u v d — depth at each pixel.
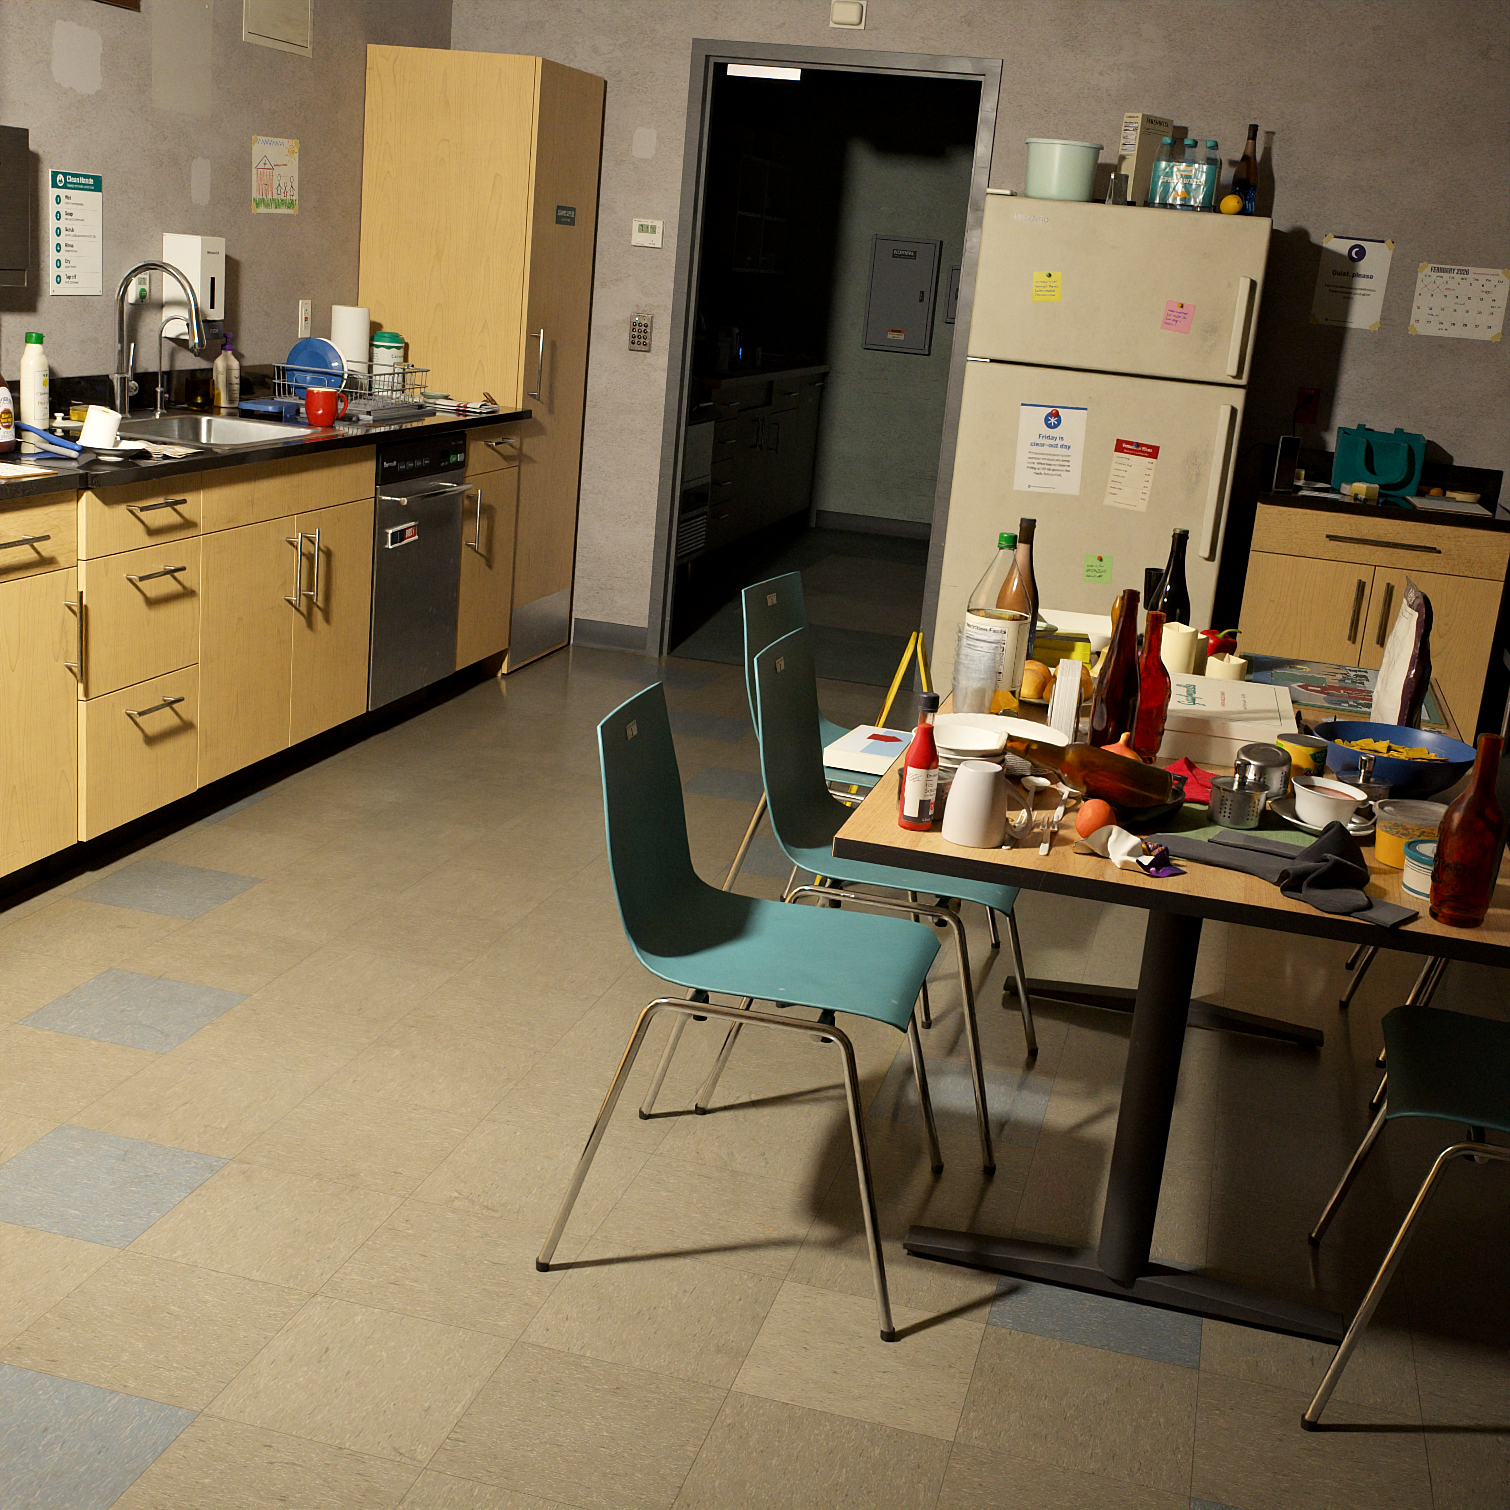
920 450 10.546
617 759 2.790
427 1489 2.298
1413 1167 3.414
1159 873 2.478
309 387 5.507
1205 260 5.503
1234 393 5.567
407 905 4.246
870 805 2.669
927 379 10.447
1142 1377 2.676
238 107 5.432
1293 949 4.504
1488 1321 2.912
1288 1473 2.488
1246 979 4.276
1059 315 5.640
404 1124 3.218
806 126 10.301
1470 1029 2.834
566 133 6.277
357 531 5.199
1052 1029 3.887
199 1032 3.499
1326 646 5.866
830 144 10.291
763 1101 3.433
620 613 7.036
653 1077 3.290
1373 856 2.651
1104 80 6.196
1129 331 5.601
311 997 3.701
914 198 10.245
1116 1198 2.830
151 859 4.386
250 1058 3.412
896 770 2.867
